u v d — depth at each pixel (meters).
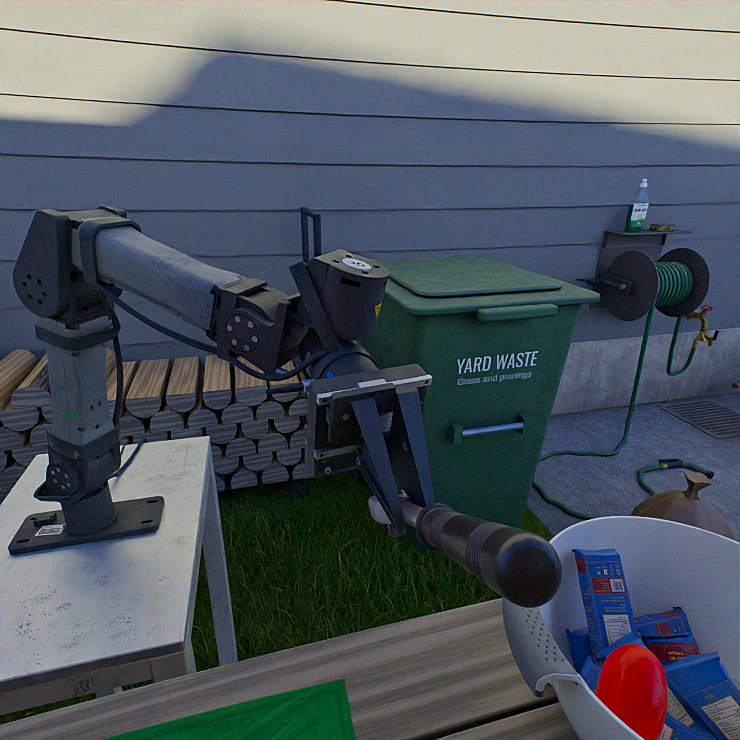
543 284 1.516
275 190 1.989
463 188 2.198
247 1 1.740
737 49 2.304
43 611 0.597
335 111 1.934
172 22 1.703
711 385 3.111
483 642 0.512
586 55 2.122
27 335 1.952
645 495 2.183
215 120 1.846
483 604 0.555
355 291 0.410
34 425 1.789
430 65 1.965
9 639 0.564
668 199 2.506
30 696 0.540
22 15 1.600
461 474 1.675
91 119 1.747
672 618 0.453
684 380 3.031
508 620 0.374
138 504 0.762
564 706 0.366
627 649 0.353
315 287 0.421
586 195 2.374
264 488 2.182
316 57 1.849
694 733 0.338
